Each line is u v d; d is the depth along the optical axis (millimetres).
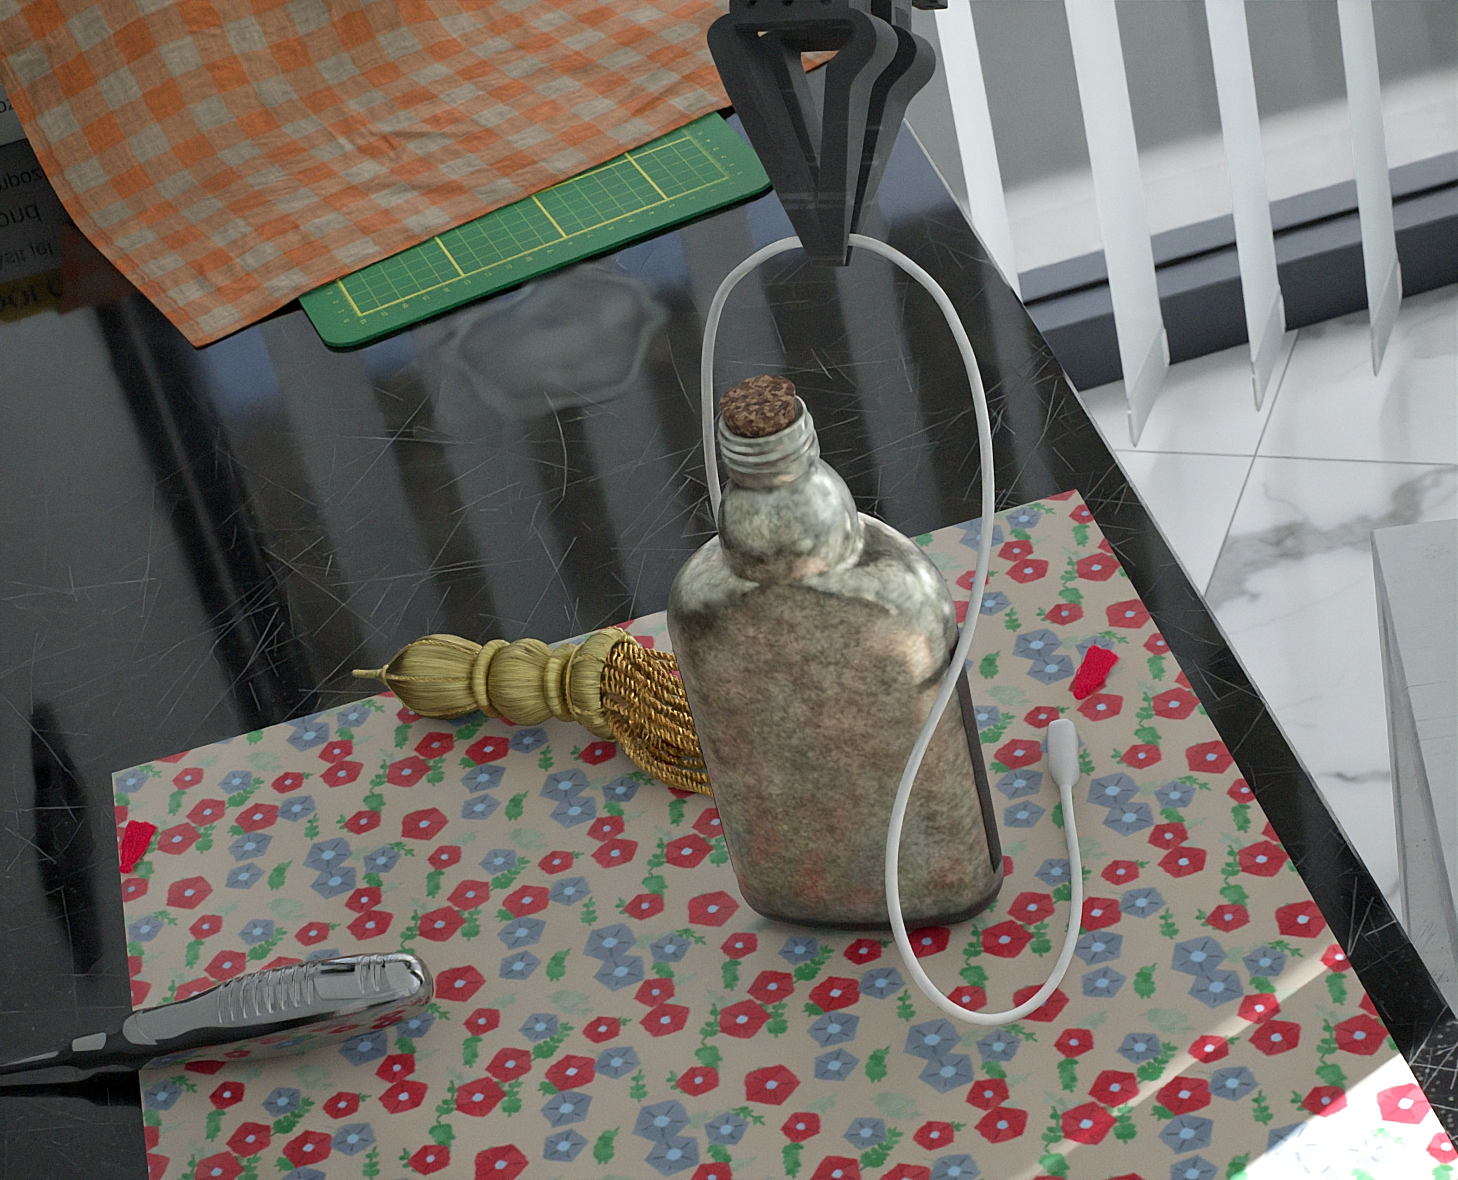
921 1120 901
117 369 1368
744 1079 929
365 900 1033
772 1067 931
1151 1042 907
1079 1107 892
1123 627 1070
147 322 1398
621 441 1234
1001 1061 914
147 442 1310
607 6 1563
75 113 1528
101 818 1101
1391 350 2744
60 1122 974
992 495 911
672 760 1057
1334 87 3218
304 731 1118
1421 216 2776
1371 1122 862
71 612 1215
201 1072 979
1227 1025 906
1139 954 938
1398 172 2847
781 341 1271
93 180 1512
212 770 1110
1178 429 2711
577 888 1017
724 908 994
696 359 1273
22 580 1242
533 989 981
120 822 1095
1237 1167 860
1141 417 2673
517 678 1070
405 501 1230
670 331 1295
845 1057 928
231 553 1226
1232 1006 912
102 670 1178
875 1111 907
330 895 1039
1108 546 1110
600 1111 930
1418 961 912
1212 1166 862
